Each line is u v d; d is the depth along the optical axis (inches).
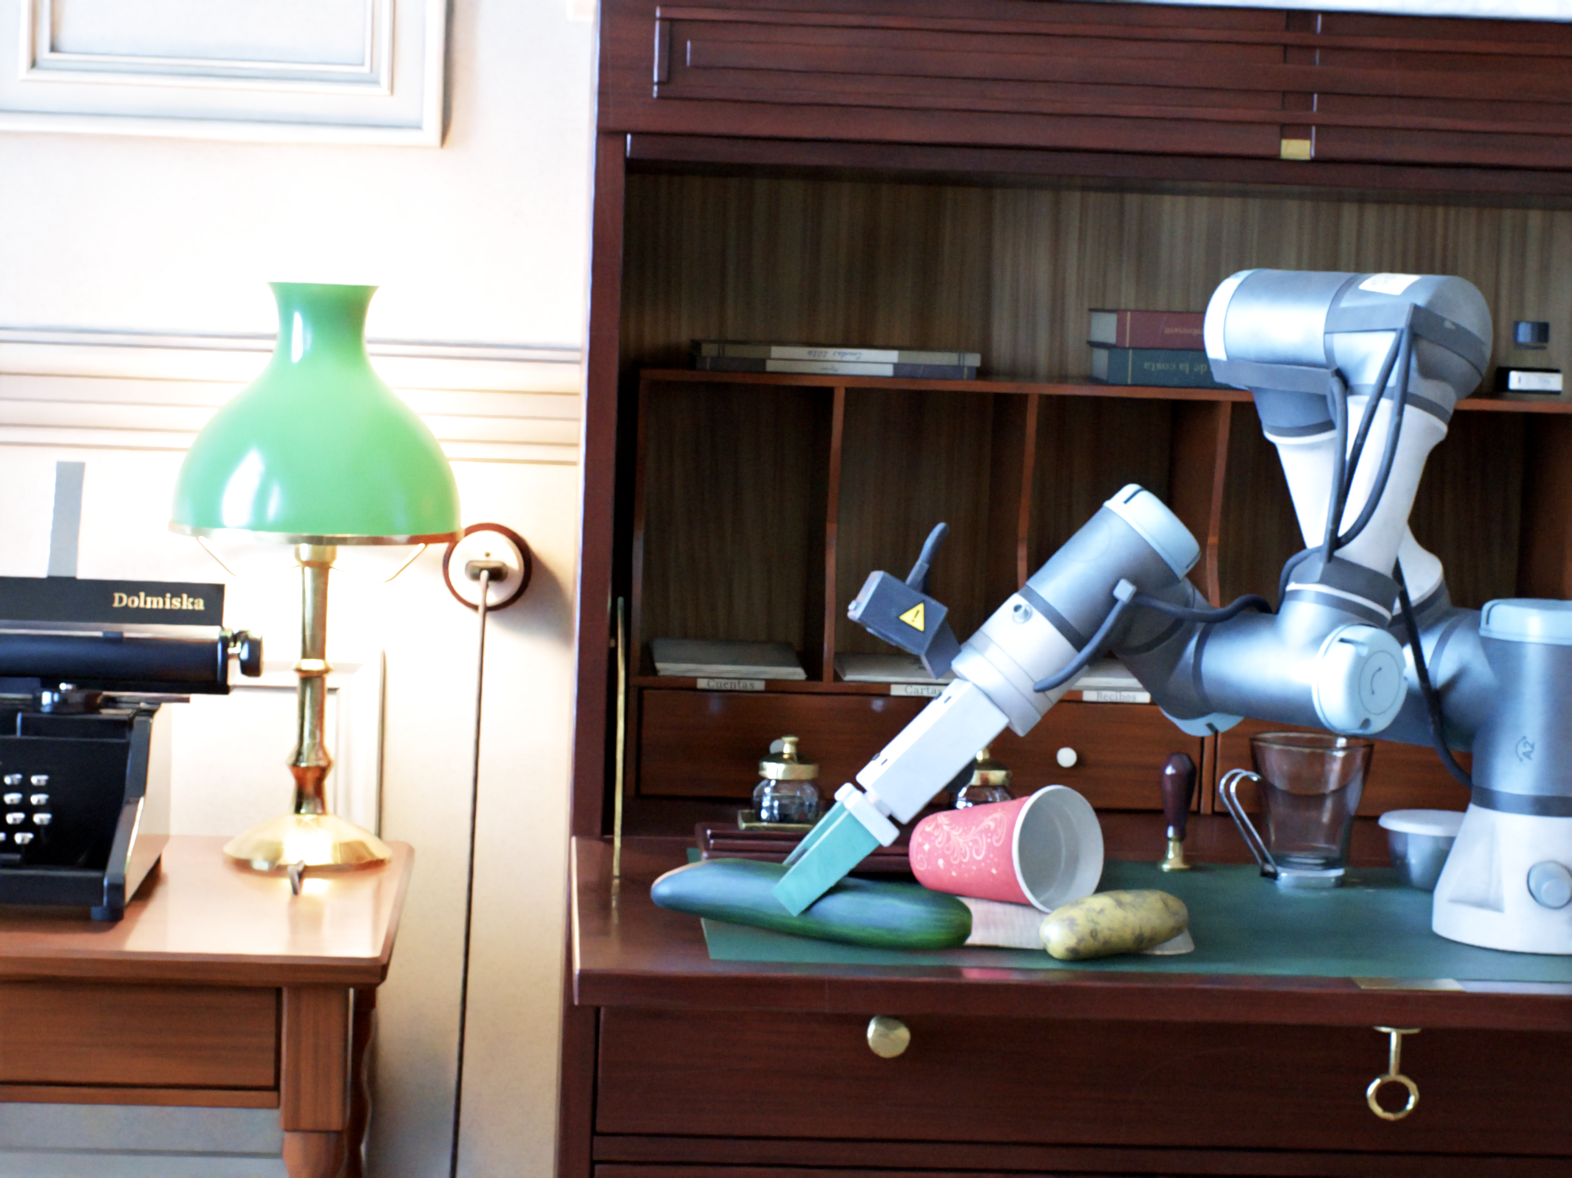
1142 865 96.80
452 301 115.43
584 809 98.49
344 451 106.17
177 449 114.97
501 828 117.04
